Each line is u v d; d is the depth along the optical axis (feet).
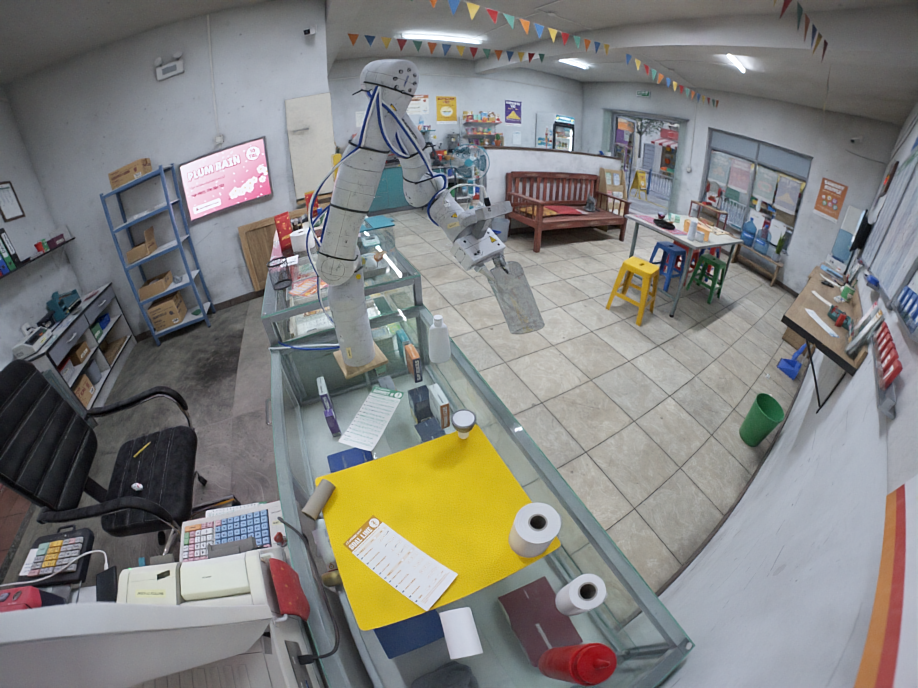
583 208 13.417
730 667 0.566
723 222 13.199
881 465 0.587
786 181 8.927
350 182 1.838
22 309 3.306
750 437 4.408
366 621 1.218
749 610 0.831
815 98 4.991
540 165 12.284
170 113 5.099
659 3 4.287
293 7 4.869
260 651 0.802
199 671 0.630
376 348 2.995
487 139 18.517
